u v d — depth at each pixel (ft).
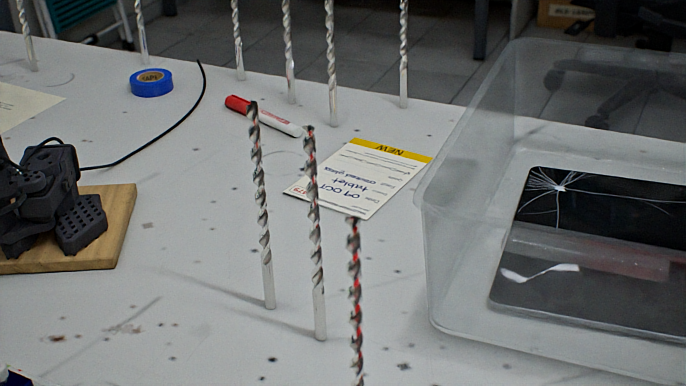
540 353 2.355
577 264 2.625
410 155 3.307
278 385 2.291
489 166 3.221
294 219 2.968
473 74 10.379
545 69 10.402
